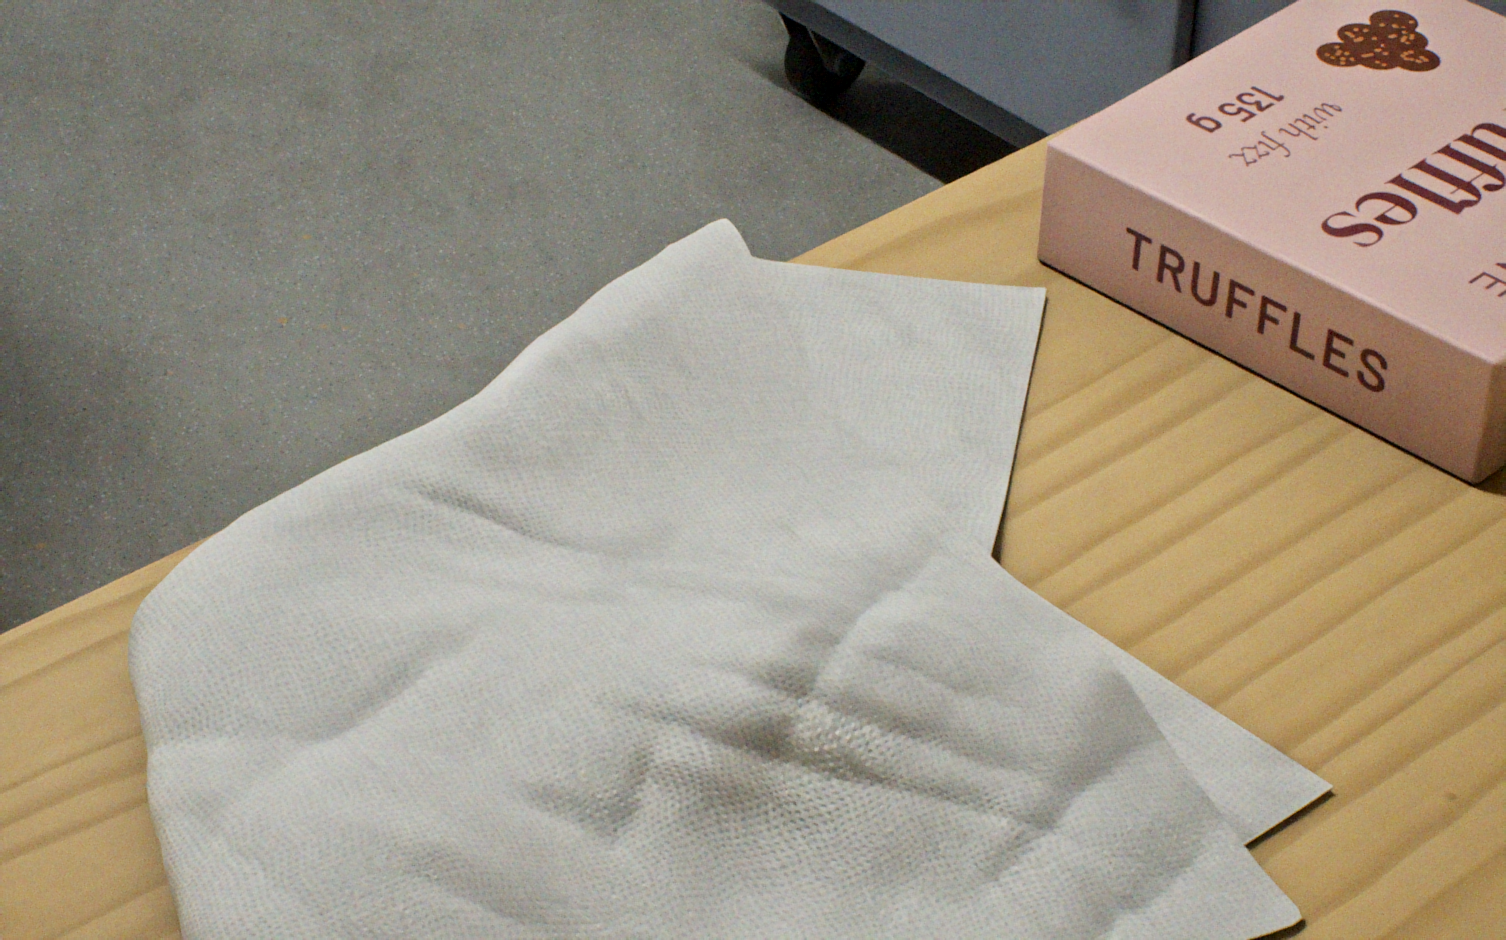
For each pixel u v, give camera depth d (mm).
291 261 2520
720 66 2745
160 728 736
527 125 2670
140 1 2792
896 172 2636
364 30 2770
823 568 789
